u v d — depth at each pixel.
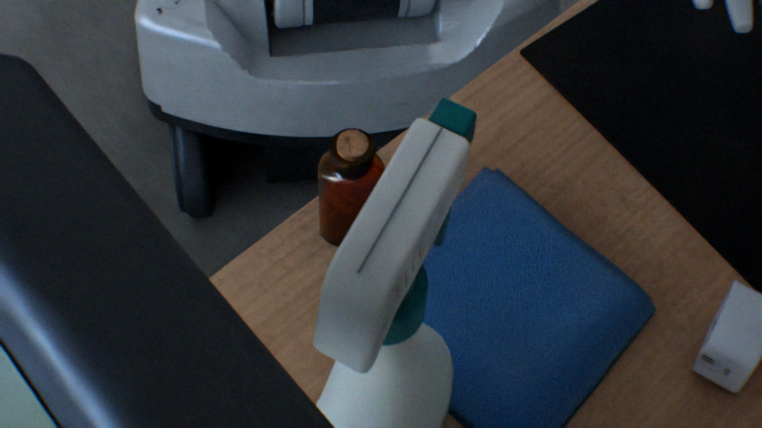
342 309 0.383
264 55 1.342
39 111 0.276
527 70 0.785
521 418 0.626
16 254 0.240
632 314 0.667
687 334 0.675
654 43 0.800
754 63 0.795
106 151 1.655
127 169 1.638
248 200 1.617
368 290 0.378
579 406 0.641
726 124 0.762
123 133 1.674
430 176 0.398
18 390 0.240
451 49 1.359
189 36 1.292
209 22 1.297
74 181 0.262
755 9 0.825
